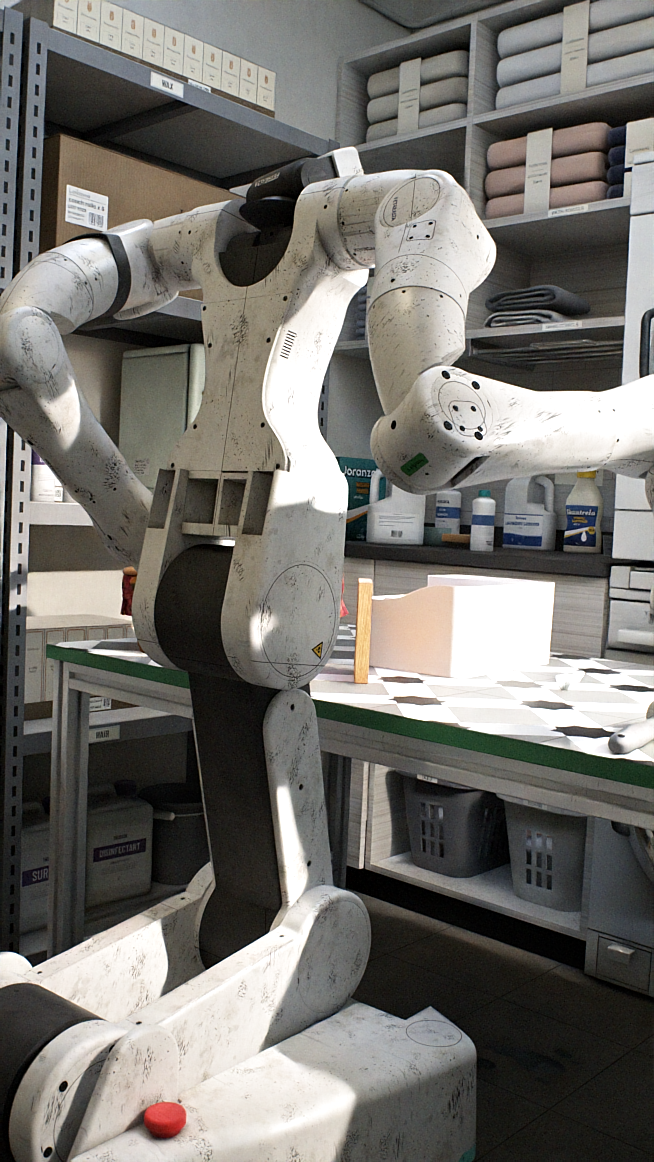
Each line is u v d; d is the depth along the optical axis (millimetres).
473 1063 1229
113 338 2615
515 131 2847
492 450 955
